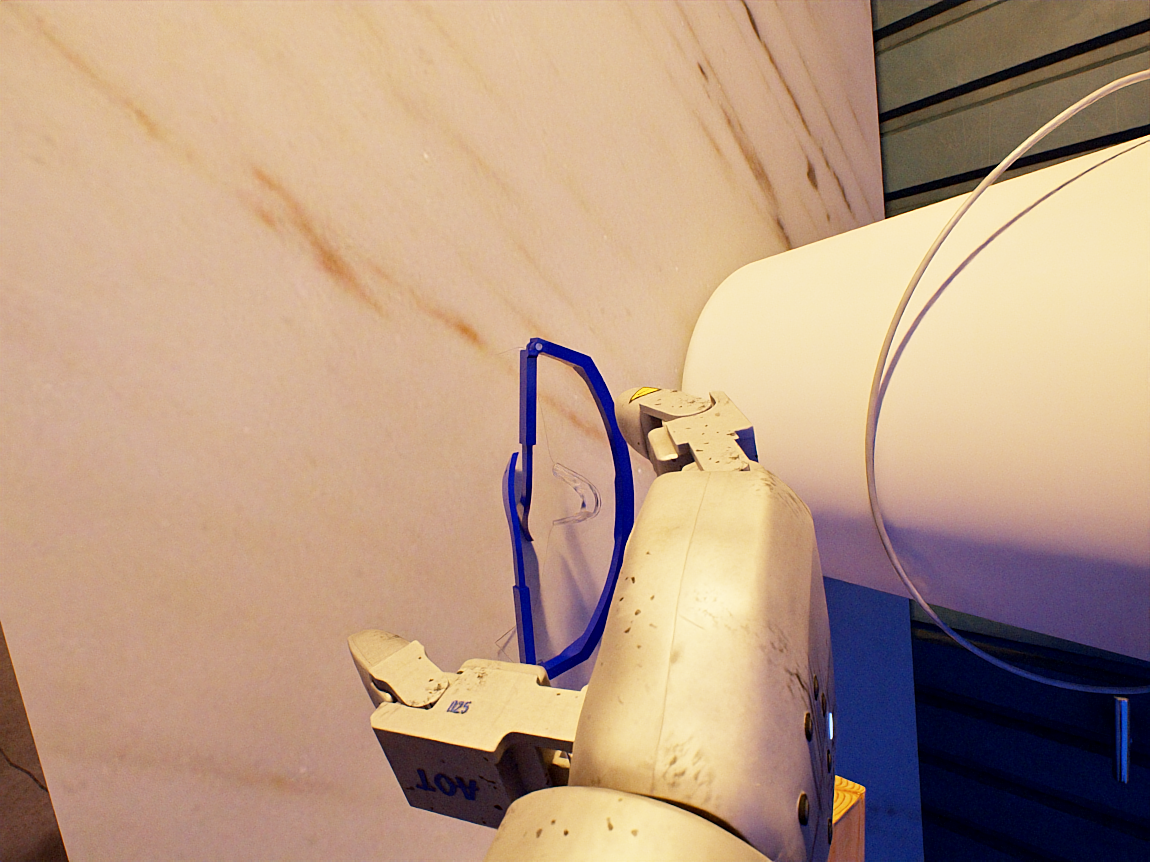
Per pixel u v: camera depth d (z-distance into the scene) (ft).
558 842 0.282
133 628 0.712
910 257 1.038
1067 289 0.828
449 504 0.991
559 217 1.140
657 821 0.281
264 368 0.804
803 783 0.339
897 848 2.292
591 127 1.192
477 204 1.020
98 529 0.689
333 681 0.869
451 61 0.984
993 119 2.215
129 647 0.709
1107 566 0.833
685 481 0.476
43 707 0.659
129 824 0.711
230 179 0.774
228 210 0.773
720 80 1.476
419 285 0.951
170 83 0.729
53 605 0.664
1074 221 0.862
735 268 1.527
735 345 1.251
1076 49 2.032
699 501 0.447
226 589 0.777
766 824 0.307
